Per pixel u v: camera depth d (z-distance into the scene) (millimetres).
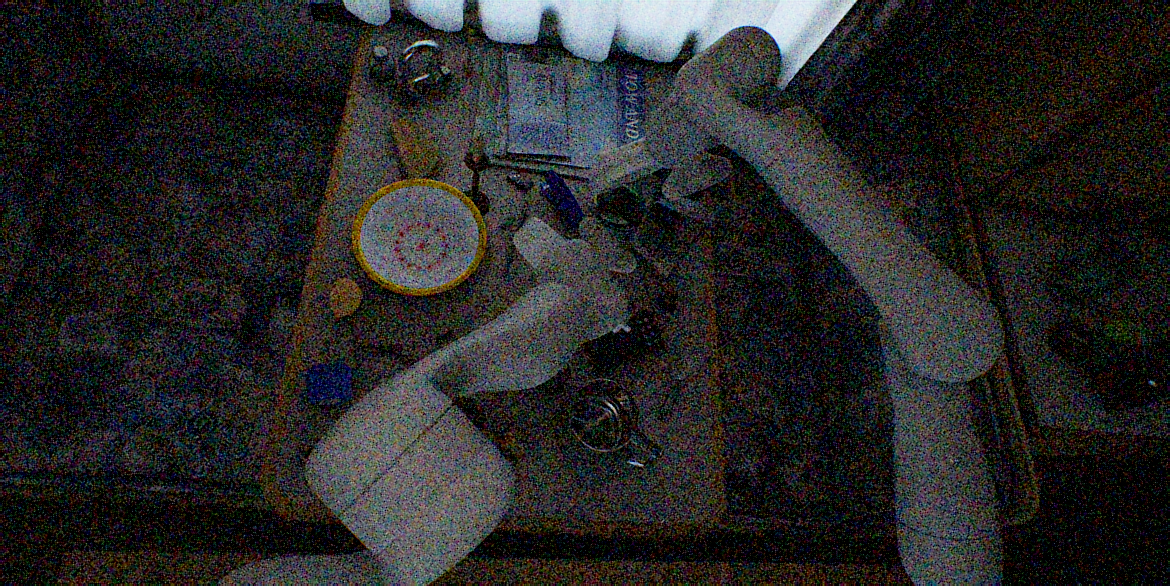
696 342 1117
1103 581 1839
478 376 455
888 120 1280
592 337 612
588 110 1269
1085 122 1029
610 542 1625
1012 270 1176
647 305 1128
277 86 1488
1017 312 1139
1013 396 1058
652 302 1132
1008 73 1154
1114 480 1982
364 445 338
